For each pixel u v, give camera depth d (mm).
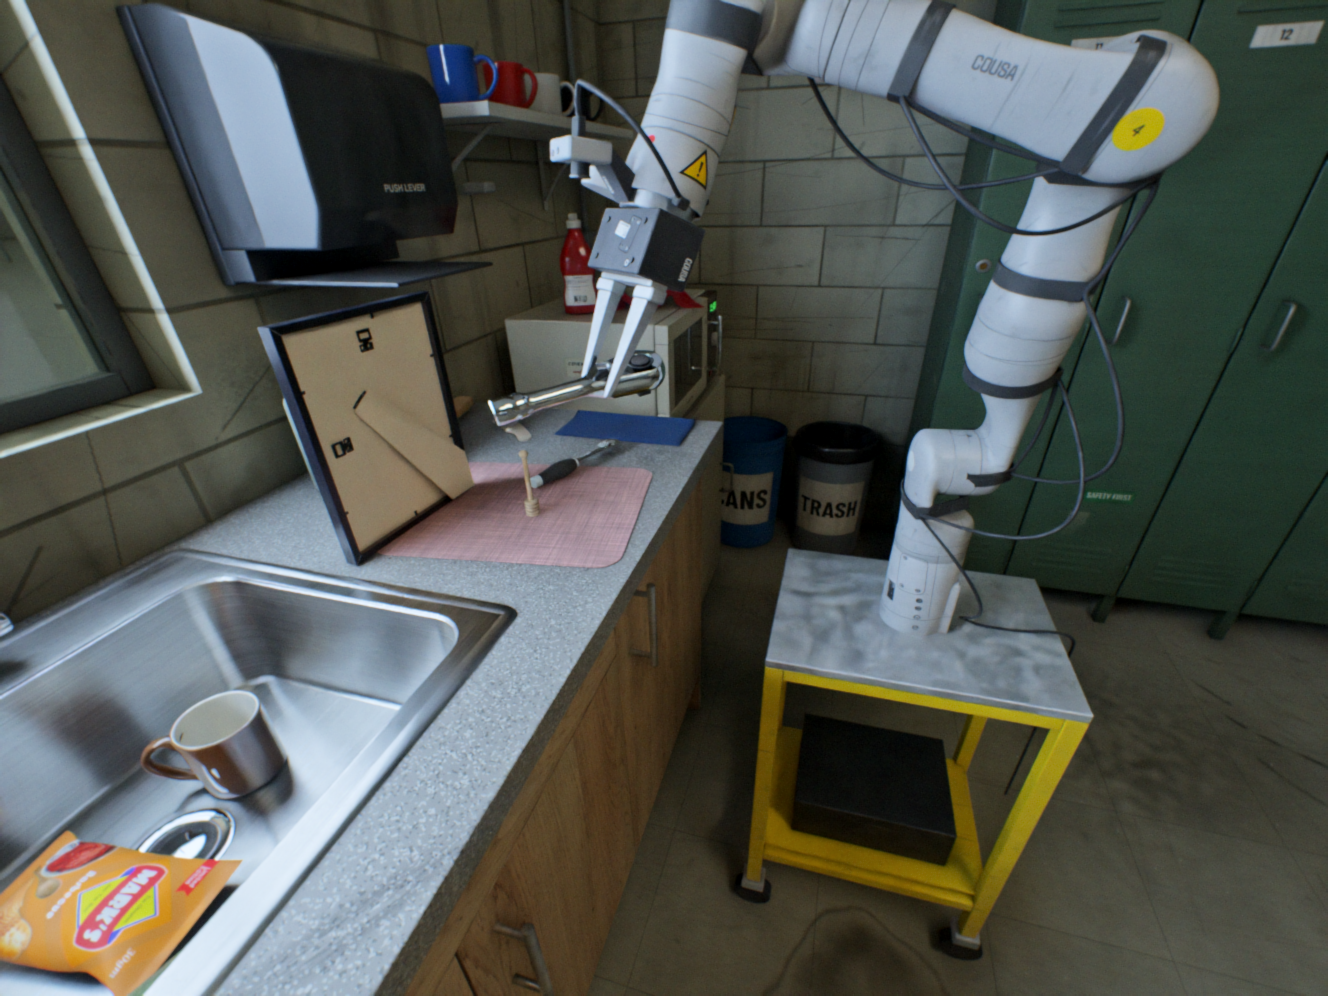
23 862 585
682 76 463
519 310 1588
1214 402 1473
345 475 718
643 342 1274
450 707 544
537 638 624
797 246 1973
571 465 959
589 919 891
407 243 1165
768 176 1893
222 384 854
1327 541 1563
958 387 1623
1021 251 555
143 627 679
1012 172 1353
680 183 482
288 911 392
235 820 619
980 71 429
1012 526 1782
